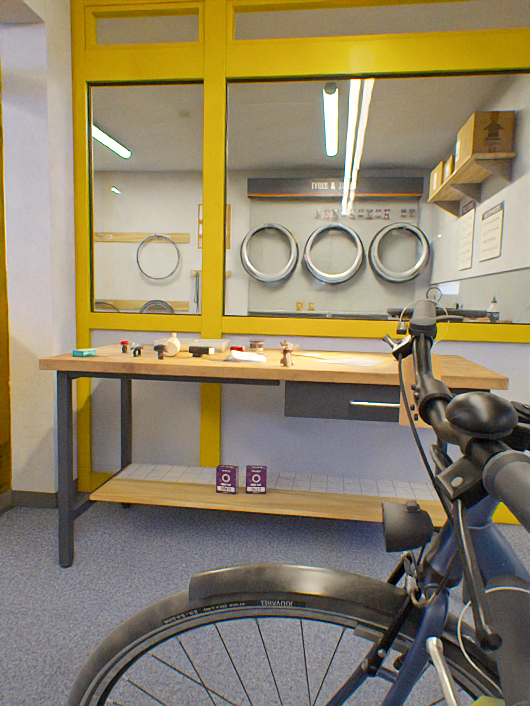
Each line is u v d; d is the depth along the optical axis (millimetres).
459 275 4754
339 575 636
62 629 1610
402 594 632
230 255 6520
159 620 668
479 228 4145
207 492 2174
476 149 3411
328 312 6394
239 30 3069
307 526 2373
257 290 6483
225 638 1583
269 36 3129
